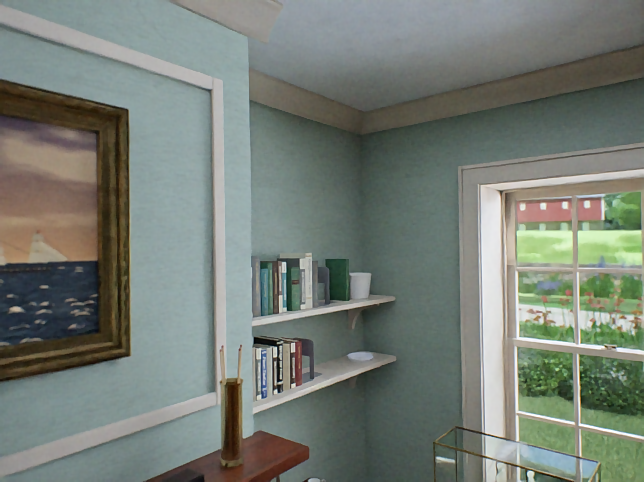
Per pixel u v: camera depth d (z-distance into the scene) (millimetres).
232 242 1286
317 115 2225
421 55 1728
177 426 1146
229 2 1250
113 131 1001
